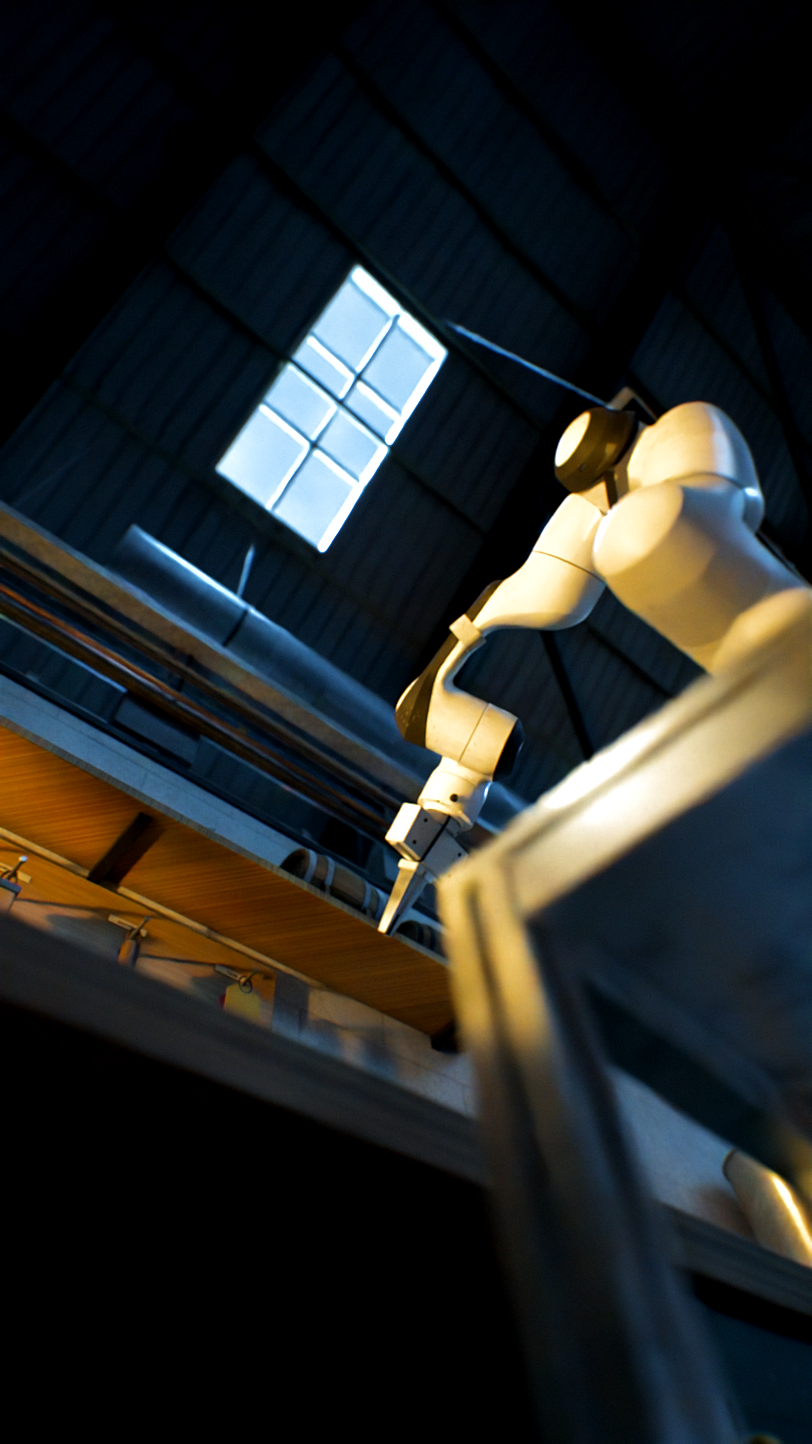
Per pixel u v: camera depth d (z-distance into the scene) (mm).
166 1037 431
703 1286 628
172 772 1794
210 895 1465
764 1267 686
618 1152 259
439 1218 535
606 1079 287
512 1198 249
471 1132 548
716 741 310
